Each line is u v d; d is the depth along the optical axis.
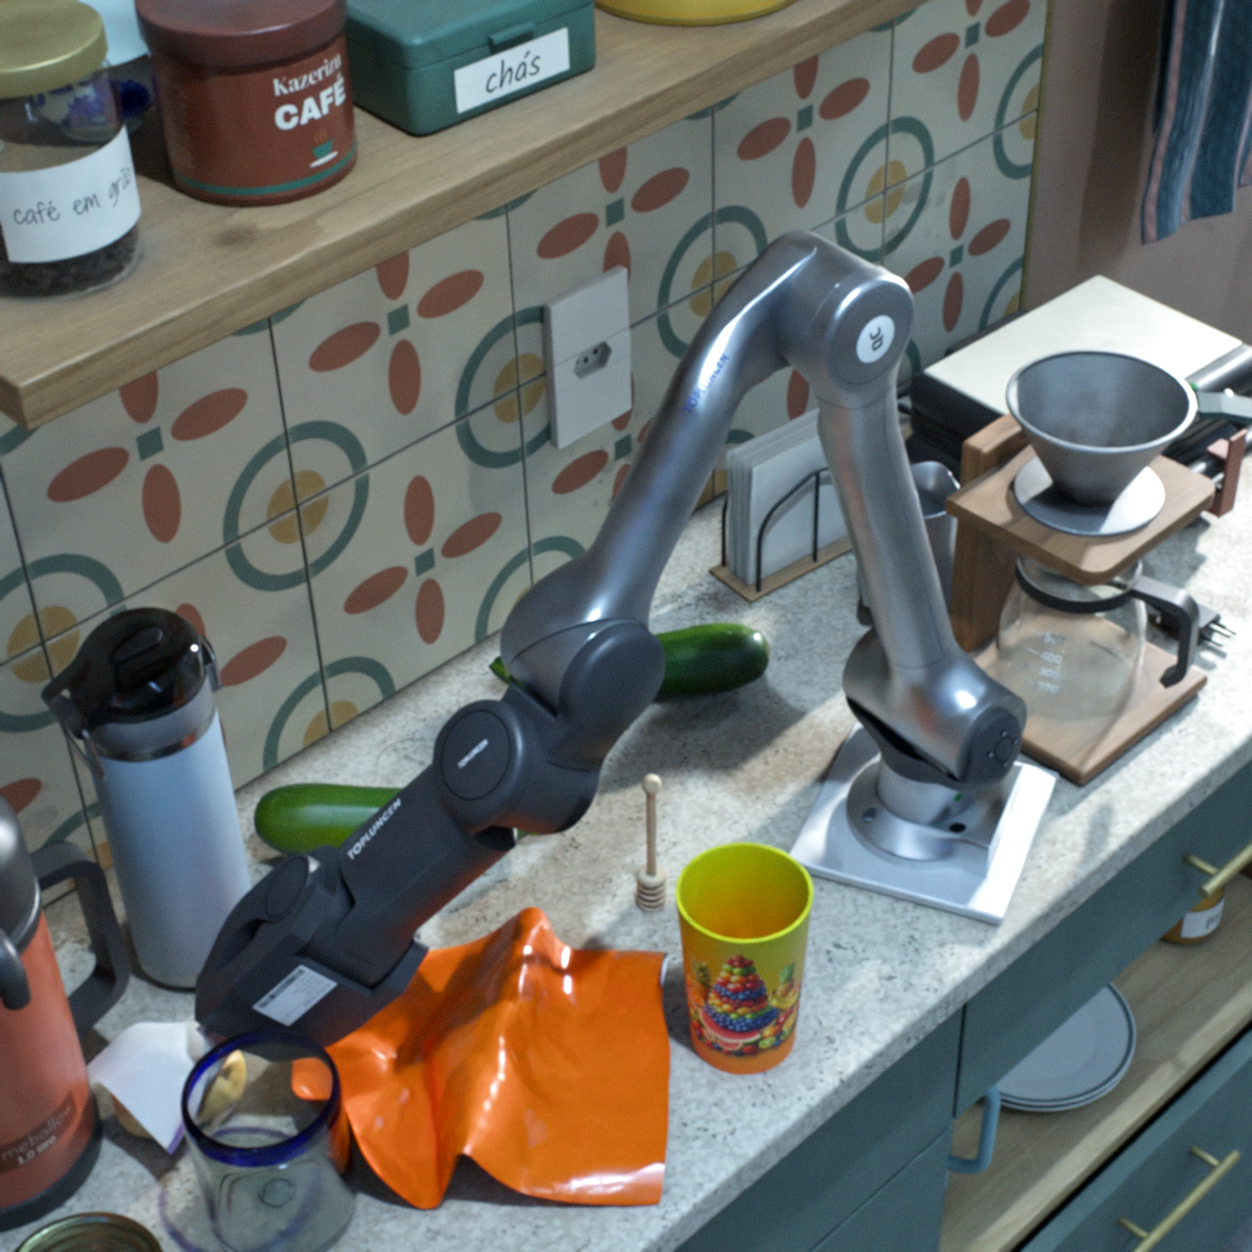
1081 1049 1.942
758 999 1.313
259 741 1.563
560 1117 1.323
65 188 1.009
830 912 1.464
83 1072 1.302
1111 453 1.421
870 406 1.210
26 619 1.367
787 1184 1.406
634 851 1.514
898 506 1.287
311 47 1.068
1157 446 1.426
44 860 1.255
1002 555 1.608
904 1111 1.485
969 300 1.961
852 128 1.732
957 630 1.631
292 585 1.517
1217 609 1.695
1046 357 1.508
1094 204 2.058
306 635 1.549
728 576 1.739
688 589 1.734
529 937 1.396
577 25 1.191
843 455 1.251
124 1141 1.337
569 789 1.206
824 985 1.415
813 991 1.412
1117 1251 1.949
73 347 1.011
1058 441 1.430
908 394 1.934
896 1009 1.398
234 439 1.422
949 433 1.790
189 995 1.426
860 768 1.557
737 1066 1.356
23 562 1.347
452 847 1.209
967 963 1.426
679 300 1.681
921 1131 1.521
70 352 1.007
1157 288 2.214
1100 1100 1.916
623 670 1.174
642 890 1.459
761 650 1.606
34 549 1.347
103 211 1.027
